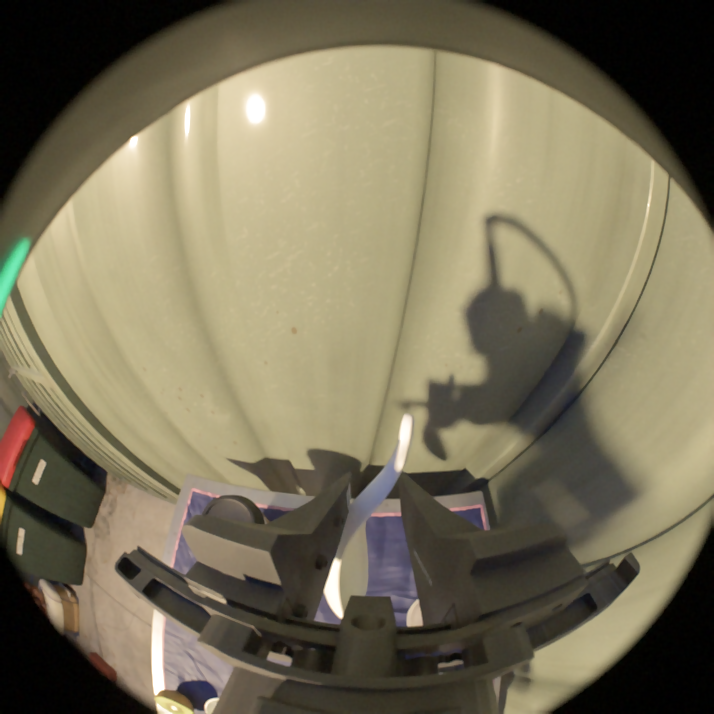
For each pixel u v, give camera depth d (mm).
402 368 225
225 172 89
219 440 307
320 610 168
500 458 273
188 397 236
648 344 79
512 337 167
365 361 191
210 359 214
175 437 352
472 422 254
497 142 79
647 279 72
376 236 122
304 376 205
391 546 233
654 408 70
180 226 124
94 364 201
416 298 172
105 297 134
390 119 71
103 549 574
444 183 110
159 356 190
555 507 169
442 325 188
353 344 179
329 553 73
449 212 124
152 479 534
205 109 62
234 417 278
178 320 165
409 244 134
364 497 100
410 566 212
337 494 87
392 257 131
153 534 817
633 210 51
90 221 79
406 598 181
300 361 192
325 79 52
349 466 342
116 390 240
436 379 227
